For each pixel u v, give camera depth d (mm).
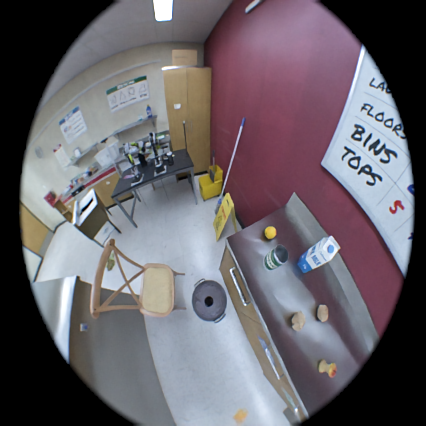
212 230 1533
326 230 384
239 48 461
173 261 1192
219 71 890
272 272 373
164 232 1446
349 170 201
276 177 740
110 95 710
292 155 539
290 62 240
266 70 410
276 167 712
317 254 269
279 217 573
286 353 145
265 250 442
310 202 484
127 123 1268
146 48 536
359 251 164
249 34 295
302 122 383
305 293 284
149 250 1231
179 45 742
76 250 762
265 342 278
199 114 1498
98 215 821
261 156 840
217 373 403
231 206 1039
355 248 190
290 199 630
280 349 163
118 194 926
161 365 375
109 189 1366
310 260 305
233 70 687
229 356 532
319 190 406
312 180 441
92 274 704
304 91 278
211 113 1565
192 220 1625
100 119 829
